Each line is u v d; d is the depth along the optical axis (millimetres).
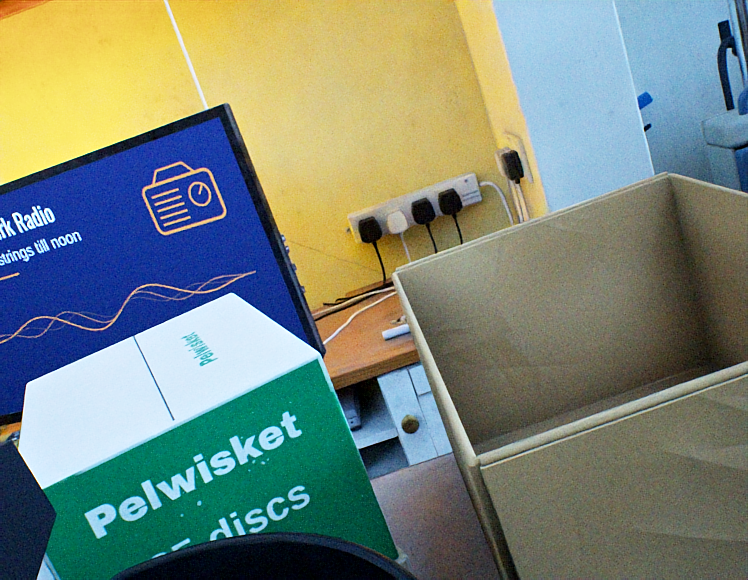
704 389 262
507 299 533
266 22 1595
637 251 531
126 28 1585
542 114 1330
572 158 1355
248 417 301
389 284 1695
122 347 422
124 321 1334
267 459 306
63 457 294
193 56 1607
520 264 526
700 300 541
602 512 265
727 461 264
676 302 543
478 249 521
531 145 1346
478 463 267
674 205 523
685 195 505
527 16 1282
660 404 262
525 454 263
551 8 1281
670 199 522
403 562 338
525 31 1289
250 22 1593
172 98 1630
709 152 1524
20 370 1444
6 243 1337
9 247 1339
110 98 1624
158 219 1236
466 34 1588
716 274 500
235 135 1143
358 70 1631
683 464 264
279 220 1716
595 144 1349
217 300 450
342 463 319
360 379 1323
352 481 323
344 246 1740
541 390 554
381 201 1714
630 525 265
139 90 1622
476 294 530
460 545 469
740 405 262
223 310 423
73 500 280
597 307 540
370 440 1390
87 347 1378
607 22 1291
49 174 1257
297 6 1588
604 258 530
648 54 1649
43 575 1421
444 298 529
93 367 403
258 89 1633
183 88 1625
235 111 1643
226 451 299
